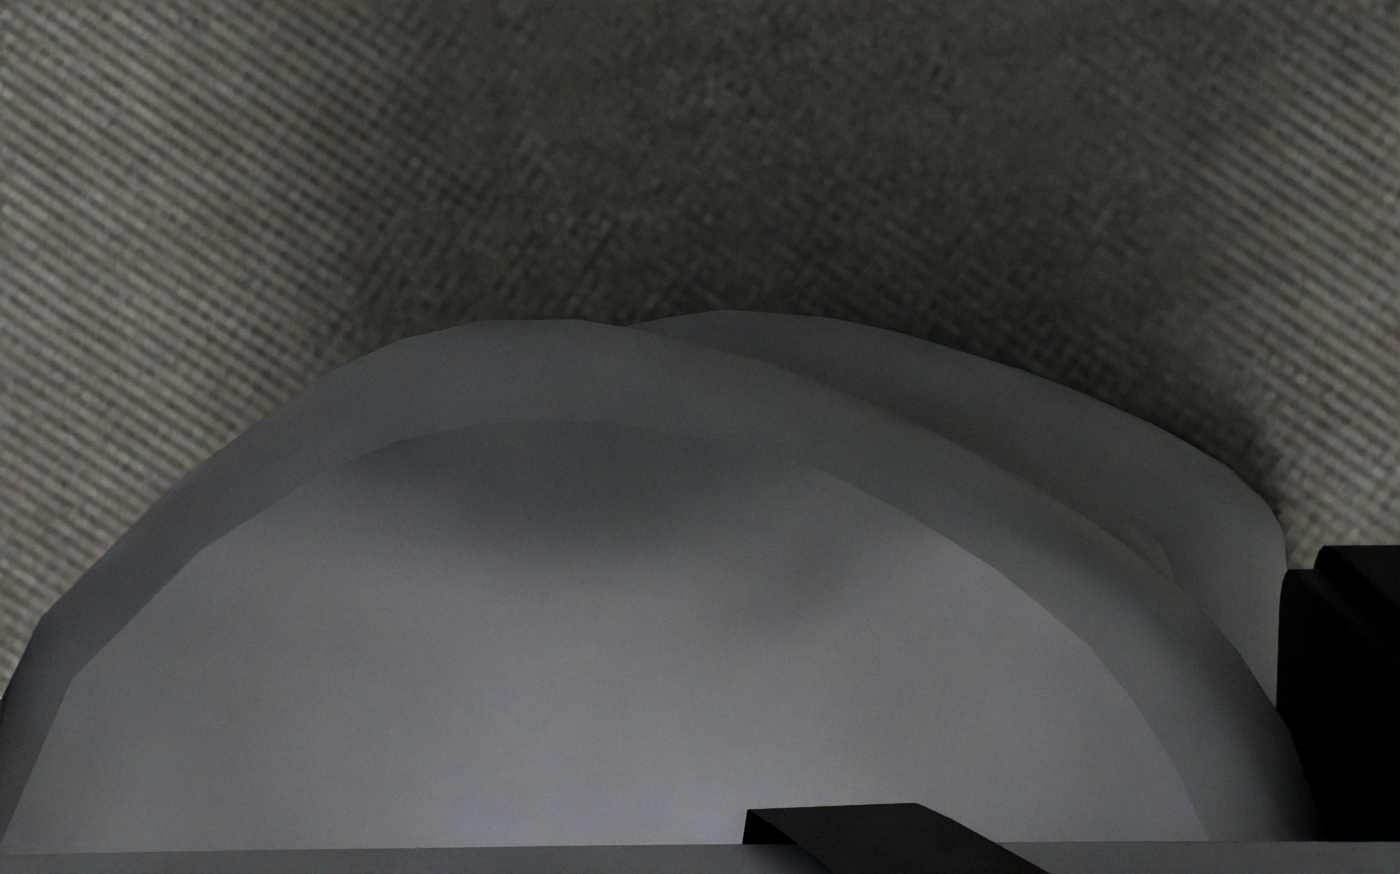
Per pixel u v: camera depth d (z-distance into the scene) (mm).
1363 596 155
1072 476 193
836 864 85
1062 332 207
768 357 194
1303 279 205
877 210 208
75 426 214
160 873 92
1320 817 156
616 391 137
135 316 212
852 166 208
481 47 210
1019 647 142
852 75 207
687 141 209
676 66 209
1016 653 142
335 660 140
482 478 137
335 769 142
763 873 90
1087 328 207
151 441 214
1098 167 206
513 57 210
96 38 211
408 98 210
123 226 211
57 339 212
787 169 208
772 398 139
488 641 139
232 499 139
